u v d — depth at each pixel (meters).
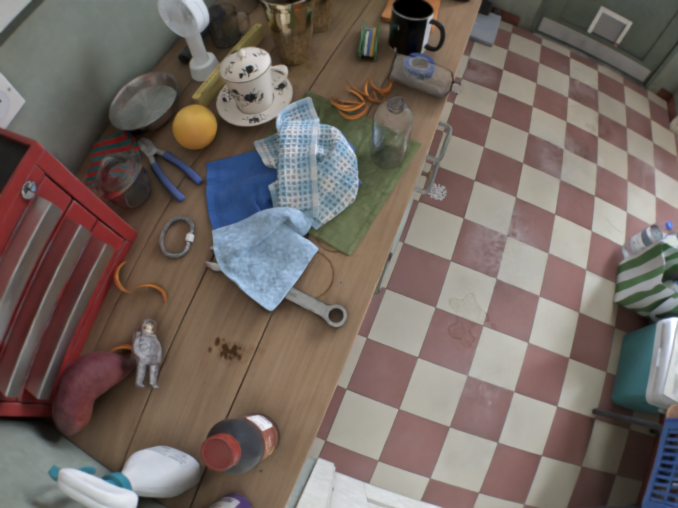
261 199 0.579
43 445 0.403
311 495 0.786
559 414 1.310
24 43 0.393
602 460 1.241
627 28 1.638
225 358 0.522
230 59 0.546
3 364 0.348
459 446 1.281
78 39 0.491
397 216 0.594
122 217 0.592
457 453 1.272
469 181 1.625
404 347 1.398
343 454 1.273
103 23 0.524
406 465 1.260
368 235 0.583
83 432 0.476
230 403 0.502
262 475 0.471
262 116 0.627
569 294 1.465
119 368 0.479
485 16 1.913
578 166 1.672
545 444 1.275
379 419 1.314
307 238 0.582
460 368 1.373
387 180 0.613
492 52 1.913
